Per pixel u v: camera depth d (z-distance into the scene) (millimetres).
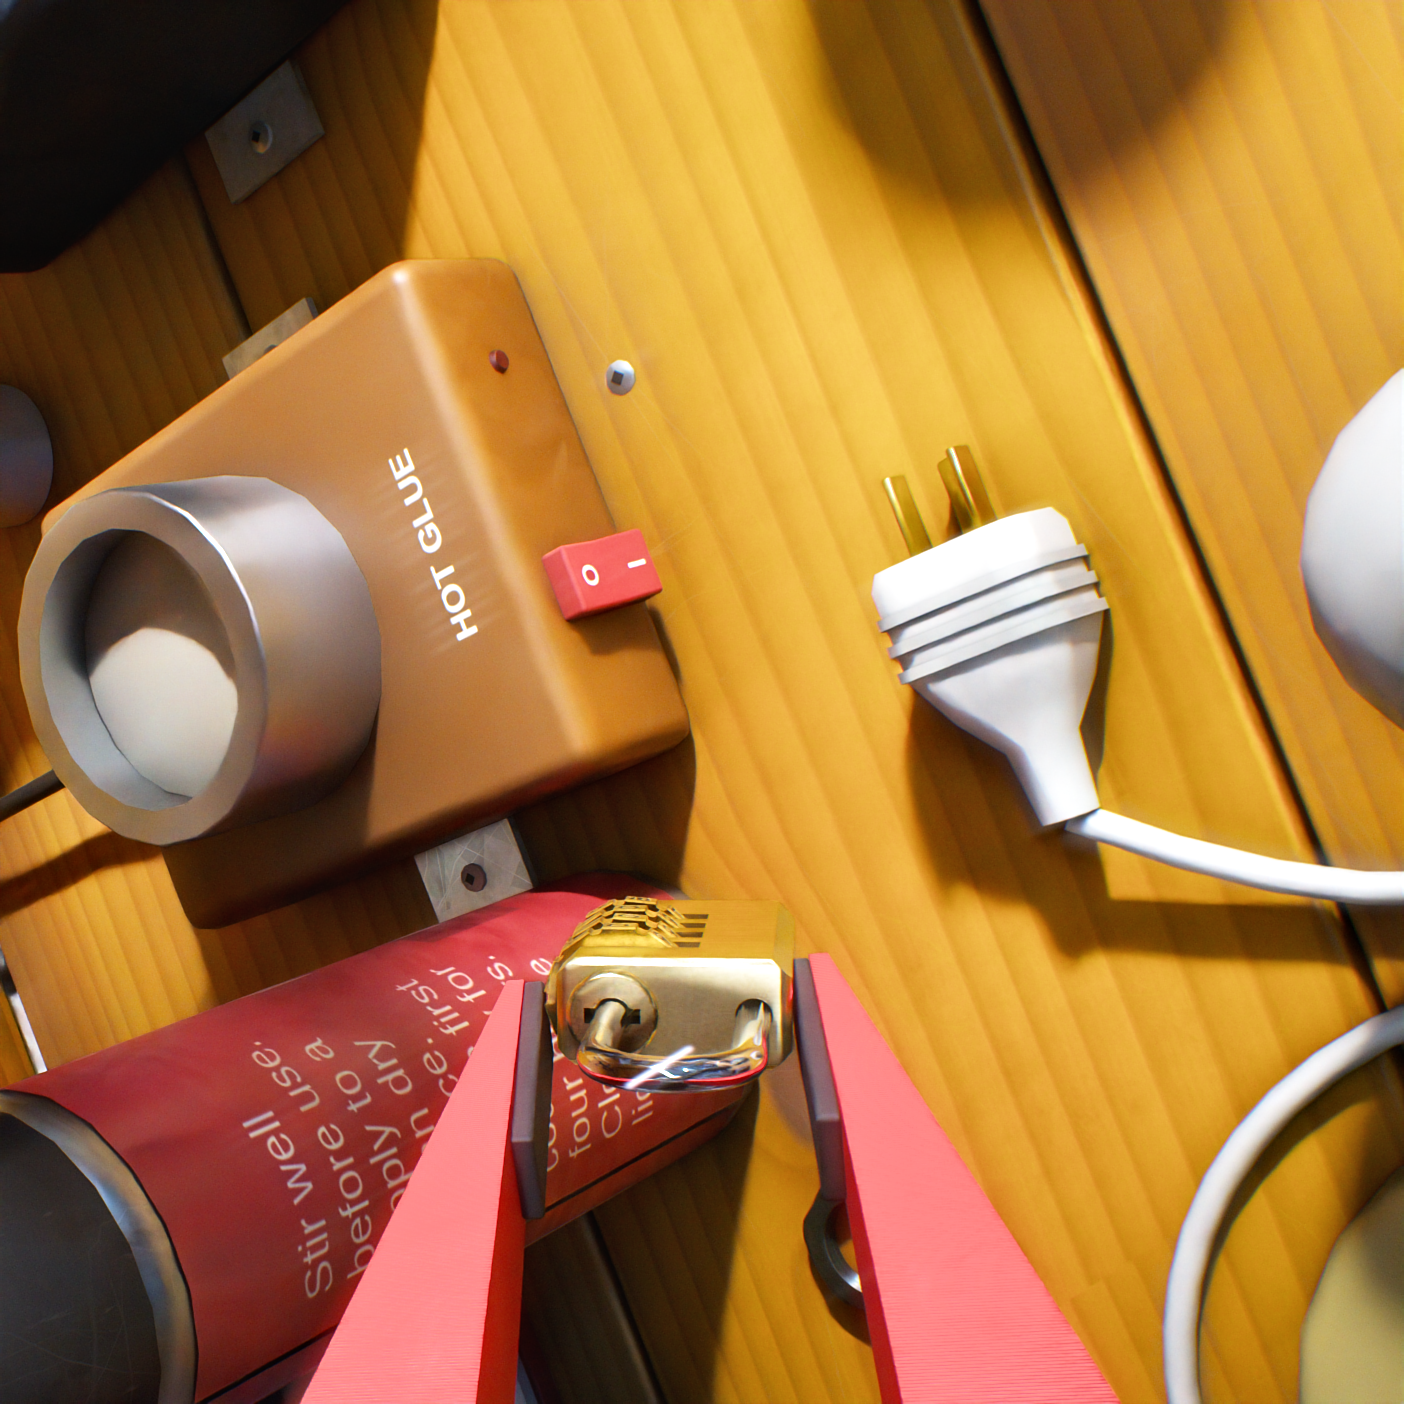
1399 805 327
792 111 371
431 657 408
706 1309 449
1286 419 325
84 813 559
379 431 404
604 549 397
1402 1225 326
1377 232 310
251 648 394
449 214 428
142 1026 563
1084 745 360
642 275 400
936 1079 396
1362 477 242
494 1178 170
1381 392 247
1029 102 341
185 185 480
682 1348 456
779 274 380
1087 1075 375
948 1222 152
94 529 418
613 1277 469
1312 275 317
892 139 359
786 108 371
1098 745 359
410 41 425
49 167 454
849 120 364
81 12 391
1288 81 313
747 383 390
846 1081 175
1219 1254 365
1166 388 336
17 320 530
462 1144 177
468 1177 171
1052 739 345
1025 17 338
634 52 390
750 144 378
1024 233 347
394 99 431
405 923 485
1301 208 316
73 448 527
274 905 465
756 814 411
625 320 405
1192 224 328
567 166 406
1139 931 361
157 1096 324
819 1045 185
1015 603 335
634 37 389
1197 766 348
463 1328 150
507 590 392
